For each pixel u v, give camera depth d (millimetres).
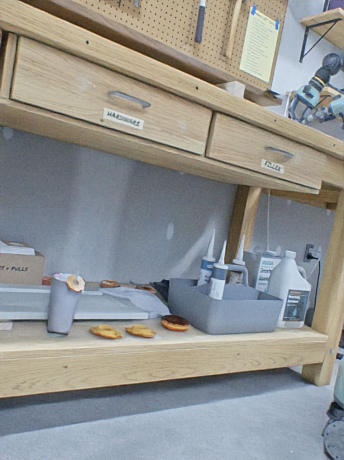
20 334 1088
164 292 1794
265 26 2139
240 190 2212
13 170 1589
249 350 1459
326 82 1570
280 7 2176
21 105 902
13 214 1616
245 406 1435
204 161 1208
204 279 1597
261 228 2414
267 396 1553
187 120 1128
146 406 1299
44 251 1711
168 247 2062
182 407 1339
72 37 888
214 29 1967
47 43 895
